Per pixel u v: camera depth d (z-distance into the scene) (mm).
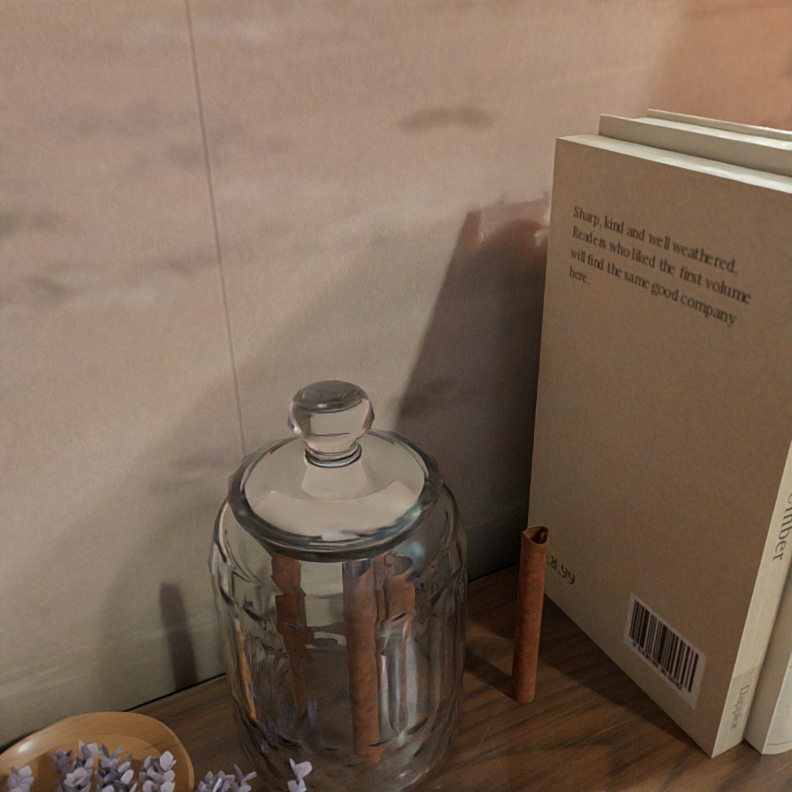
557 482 416
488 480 491
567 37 389
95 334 340
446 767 355
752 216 271
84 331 338
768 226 266
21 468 350
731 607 323
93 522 377
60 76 295
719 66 441
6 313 320
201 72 317
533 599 354
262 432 400
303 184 356
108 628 405
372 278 393
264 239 359
